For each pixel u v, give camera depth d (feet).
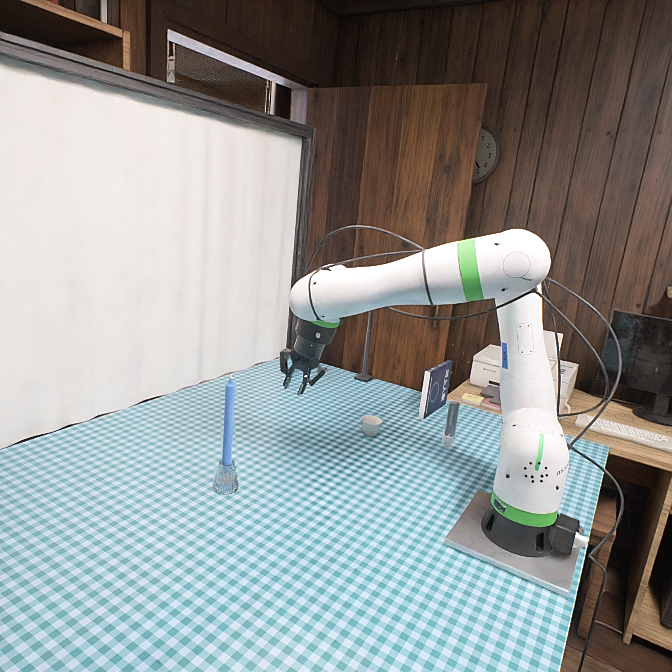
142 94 4.599
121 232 4.692
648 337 6.691
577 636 6.236
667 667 5.921
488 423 5.698
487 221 8.283
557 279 7.878
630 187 7.187
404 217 8.144
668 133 6.858
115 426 4.756
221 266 5.907
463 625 2.867
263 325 6.848
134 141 4.619
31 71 3.782
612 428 6.234
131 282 4.907
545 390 3.841
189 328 5.712
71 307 4.460
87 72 3.976
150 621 2.685
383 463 4.577
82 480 3.863
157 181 4.935
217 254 5.812
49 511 3.472
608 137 7.220
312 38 8.527
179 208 5.206
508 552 3.457
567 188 7.597
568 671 5.736
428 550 3.469
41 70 3.834
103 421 4.830
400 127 7.932
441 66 8.256
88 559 3.074
